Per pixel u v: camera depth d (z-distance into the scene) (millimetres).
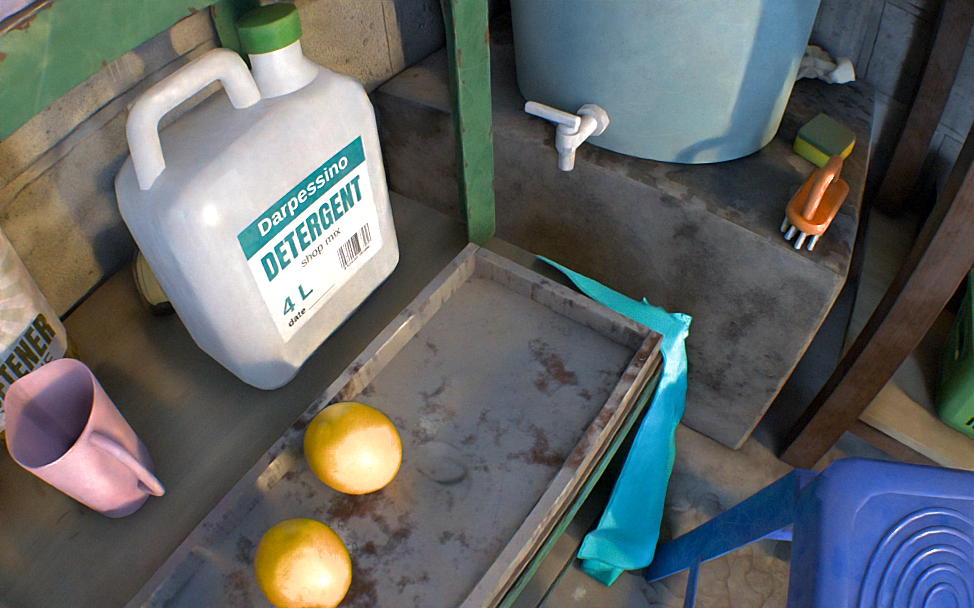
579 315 486
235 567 370
